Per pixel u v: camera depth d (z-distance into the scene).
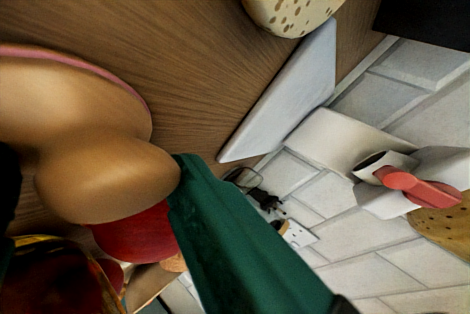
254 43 0.088
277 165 0.374
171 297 0.992
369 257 0.323
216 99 0.105
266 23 0.067
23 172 0.053
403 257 0.291
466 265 0.250
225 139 0.164
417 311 0.303
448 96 0.216
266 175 0.397
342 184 0.313
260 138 0.197
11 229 0.084
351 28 0.144
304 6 0.067
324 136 0.253
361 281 0.343
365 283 0.340
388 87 0.244
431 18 0.131
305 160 0.341
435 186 0.135
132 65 0.059
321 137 0.255
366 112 0.265
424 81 0.224
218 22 0.067
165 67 0.068
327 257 0.371
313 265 0.395
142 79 0.066
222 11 0.064
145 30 0.054
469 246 0.143
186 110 0.096
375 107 0.258
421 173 0.149
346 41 0.159
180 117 0.097
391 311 0.329
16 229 0.086
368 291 0.341
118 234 0.091
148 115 0.067
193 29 0.063
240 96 0.119
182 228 0.055
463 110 0.213
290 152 0.354
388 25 0.157
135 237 0.091
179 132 0.108
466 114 0.212
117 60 0.055
